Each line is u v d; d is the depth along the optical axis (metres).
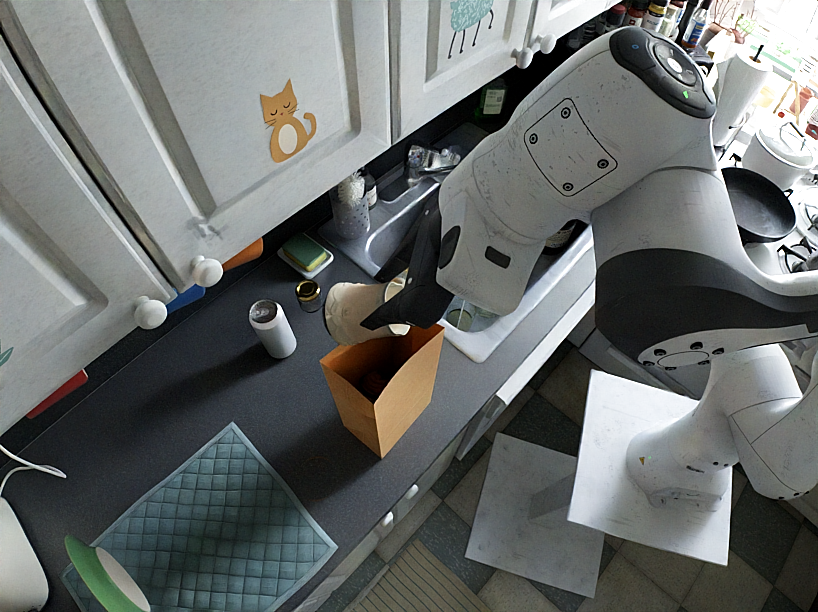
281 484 0.834
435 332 0.677
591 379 0.985
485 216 0.310
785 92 1.254
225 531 0.792
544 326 1.014
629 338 0.272
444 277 0.307
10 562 0.657
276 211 0.575
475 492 1.686
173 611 0.719
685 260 0.245
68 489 0.824
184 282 0.531
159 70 0.355
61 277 0.406
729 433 0.670
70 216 0.373
